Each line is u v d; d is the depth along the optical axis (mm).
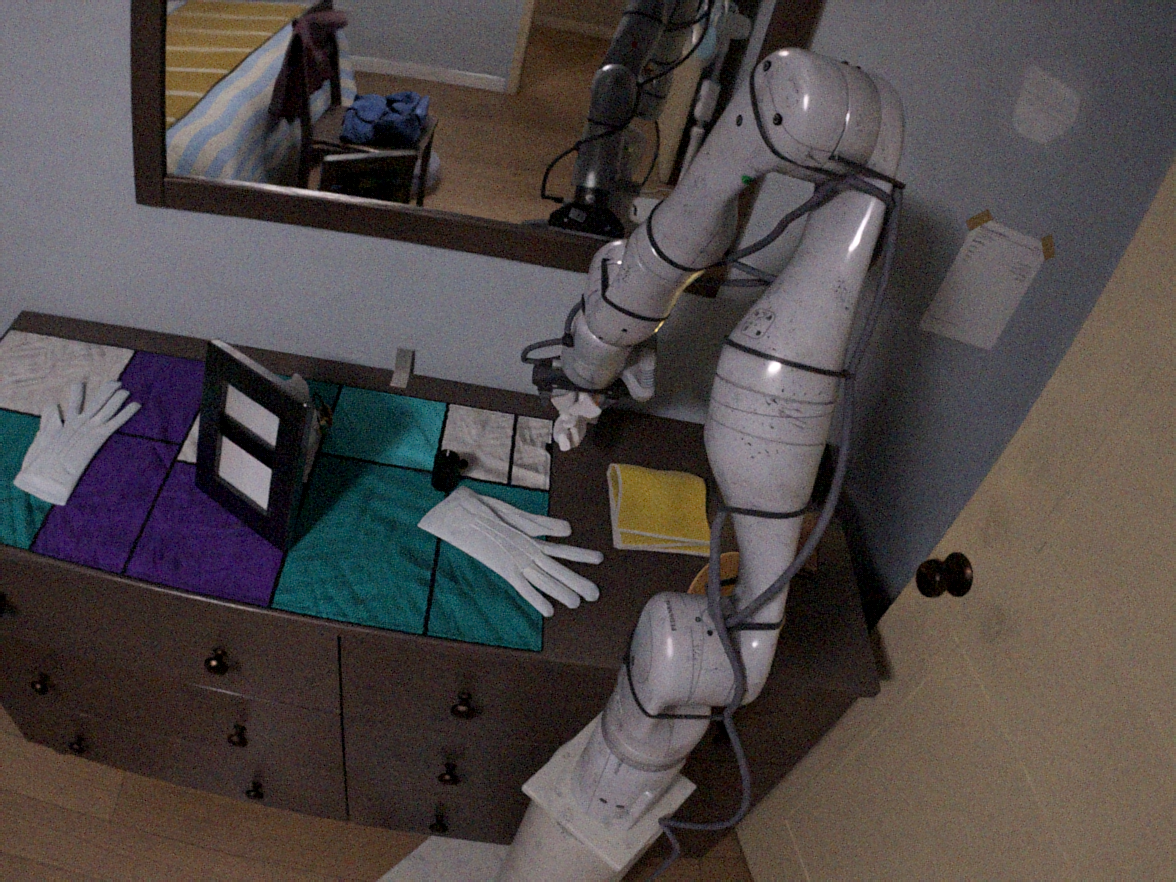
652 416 1344
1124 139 989
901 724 1178
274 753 1222
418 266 1180
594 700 1061
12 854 1245
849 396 581
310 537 1024
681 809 1318
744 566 647
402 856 1491
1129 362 796
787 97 504
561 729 1118
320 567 994
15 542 892
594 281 807
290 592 957
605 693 1048
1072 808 835
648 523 1157
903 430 1378
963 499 1493
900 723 1180
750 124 540
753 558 626
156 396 1136
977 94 973
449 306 1227
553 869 884
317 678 1047
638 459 1263
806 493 599
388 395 1247
